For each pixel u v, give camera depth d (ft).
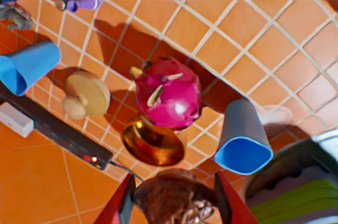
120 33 0.915
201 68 0.929
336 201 0.885
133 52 0.968
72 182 1.645
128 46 0.950
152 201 0.286
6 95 1.326
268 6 0.677
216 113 1.074
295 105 0.911
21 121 1.306
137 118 1.085
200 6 0.750
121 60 1.013
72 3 0.687
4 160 1.418
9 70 0.915
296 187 1.128
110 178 1.866
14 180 1.380
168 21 0.824
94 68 1.091
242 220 0.225
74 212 1.501
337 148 1.009
